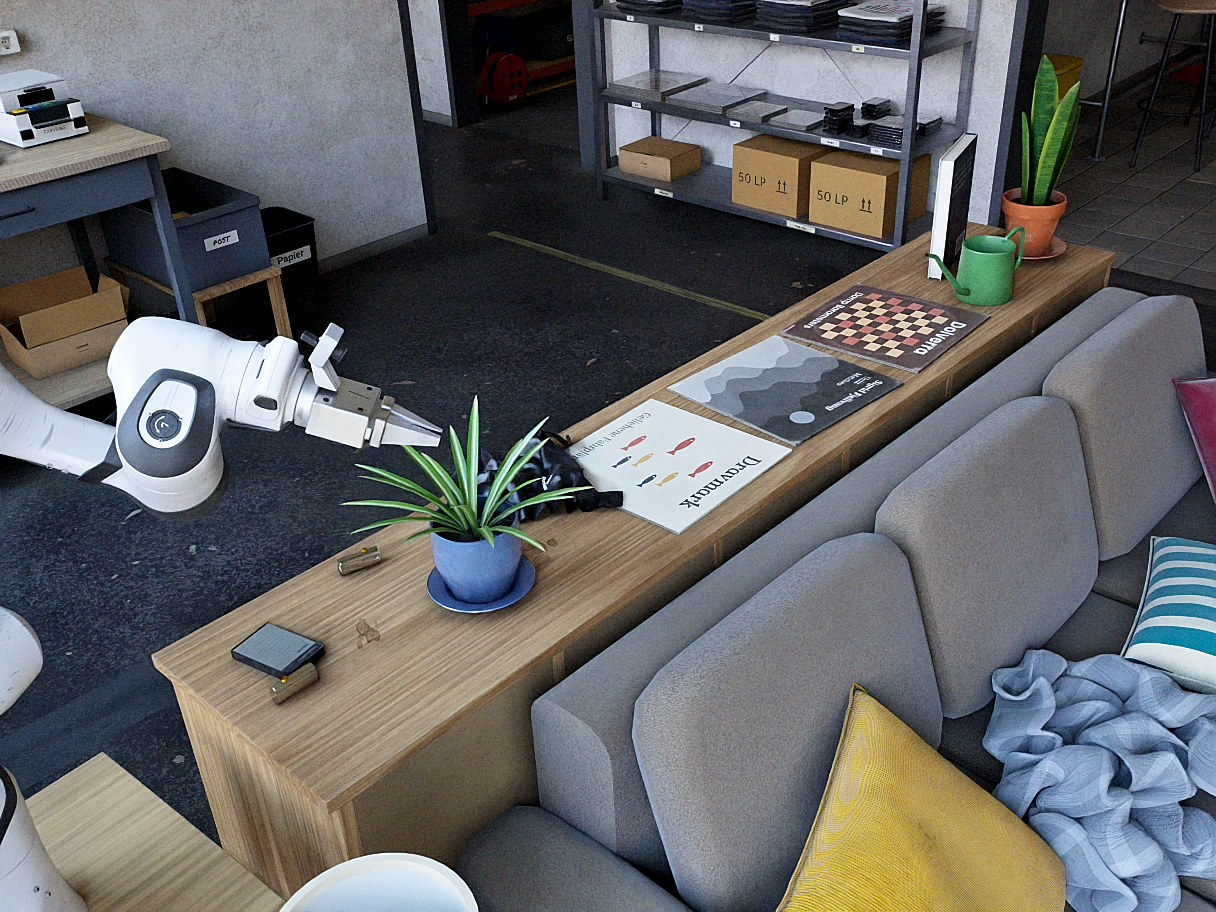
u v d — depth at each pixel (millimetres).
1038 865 1561
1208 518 2424
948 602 1838
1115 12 6457
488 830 1627
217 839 2364
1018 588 1946
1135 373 2243
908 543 1805
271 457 3658
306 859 1565
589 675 1584
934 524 1810
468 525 1694
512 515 1699
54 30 3894
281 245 4379
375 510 3373
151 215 3829
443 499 1945
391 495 3439
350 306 4650
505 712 1590
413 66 4948
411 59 4930
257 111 4506
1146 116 5578
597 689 1559
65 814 1450
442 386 4024
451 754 1534
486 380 4050
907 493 1850
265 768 1530
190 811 2431
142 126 4204
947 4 4528
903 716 1735
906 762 1535
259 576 3122
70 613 3021
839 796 1481
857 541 1731
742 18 4818
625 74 5781
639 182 5421
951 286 2608
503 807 1658
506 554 1647
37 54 3880
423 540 1845
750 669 1523
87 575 3160
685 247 5051
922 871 1421
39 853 1243
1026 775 1738
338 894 1111
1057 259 2713
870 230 4704
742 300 4543
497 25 7521
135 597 3067
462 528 1681
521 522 1877
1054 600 2049
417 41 6762
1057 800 1723
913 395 2197
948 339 2370
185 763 2548
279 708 1531
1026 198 2678
